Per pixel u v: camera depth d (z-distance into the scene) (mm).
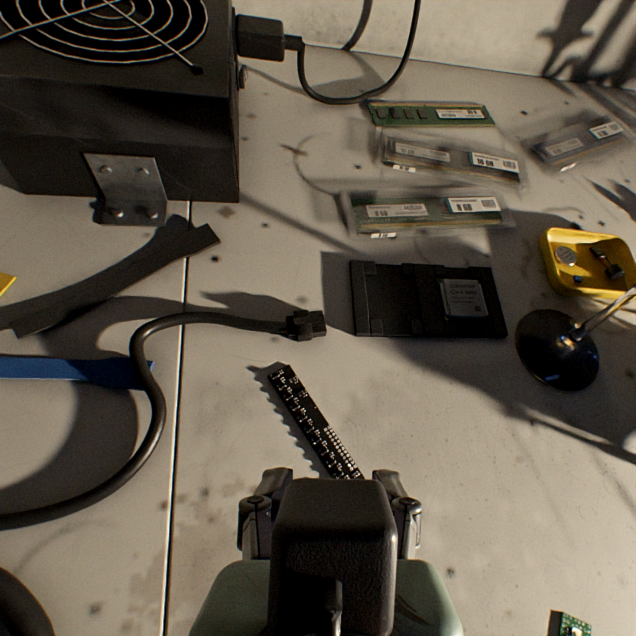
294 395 256
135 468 215
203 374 252
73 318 251
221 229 303
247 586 88
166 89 234
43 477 211
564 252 358
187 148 268
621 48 484
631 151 467
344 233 325
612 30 464
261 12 399
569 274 353
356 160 366
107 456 222
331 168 355
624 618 240
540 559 245
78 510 204
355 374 273
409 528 138
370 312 294
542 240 356
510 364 303
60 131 246
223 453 234
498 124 436
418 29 433
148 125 250
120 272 271
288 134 362
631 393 314
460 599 226
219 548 213
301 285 295
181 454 230
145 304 264
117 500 213
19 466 211
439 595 89
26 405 224
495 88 467
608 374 317
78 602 192
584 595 241
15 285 252
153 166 274
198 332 263
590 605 239
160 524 213
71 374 234
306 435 247
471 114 427
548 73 499
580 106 488
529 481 265
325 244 316
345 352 279
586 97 500
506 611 228
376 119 393
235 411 246
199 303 273
